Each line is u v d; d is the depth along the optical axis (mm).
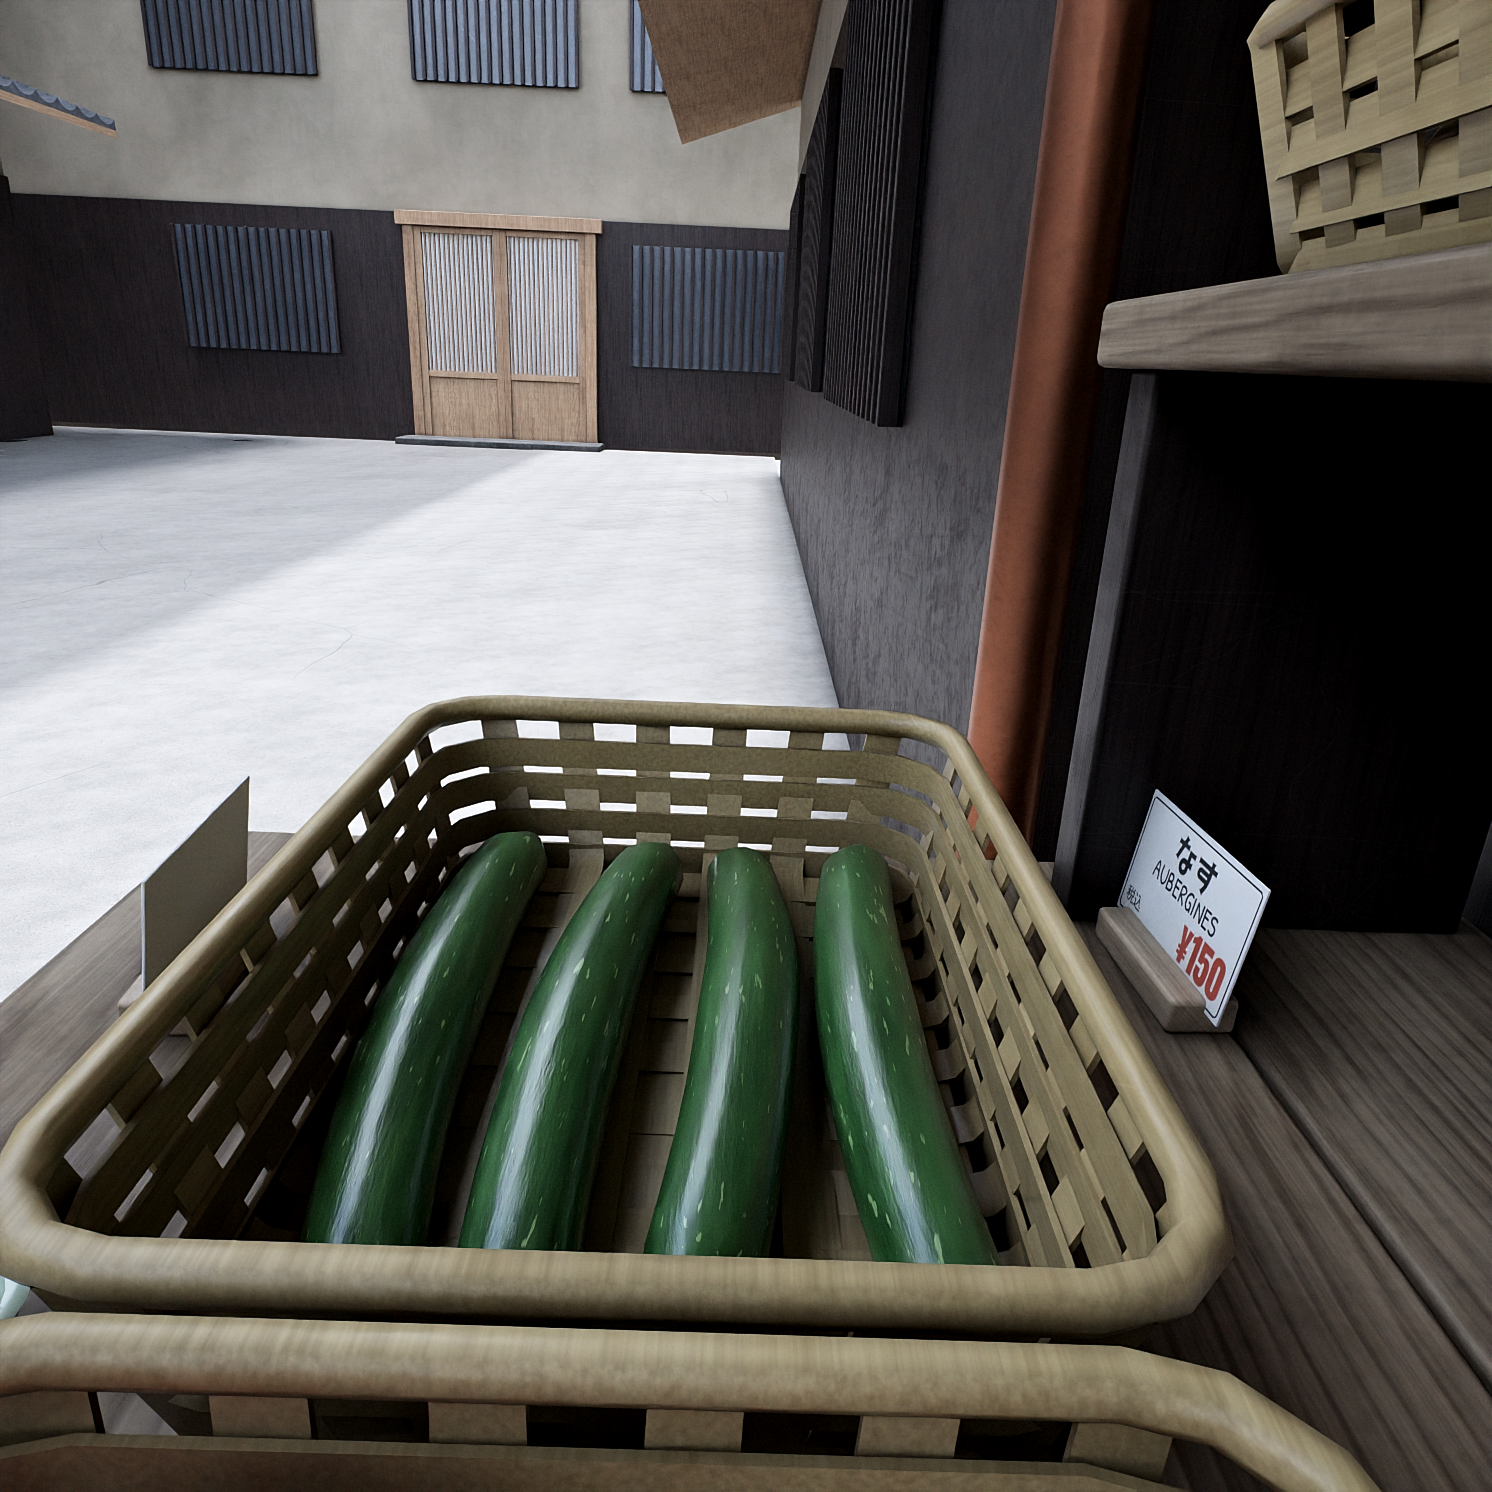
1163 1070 305
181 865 297
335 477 7599
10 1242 150
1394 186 225
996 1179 250
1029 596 694
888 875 363
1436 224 215
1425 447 328
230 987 320
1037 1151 235
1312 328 214
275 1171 238
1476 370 167
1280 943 377
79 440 9334
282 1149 243
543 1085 241
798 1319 148
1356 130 234
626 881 333
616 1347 138
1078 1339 155
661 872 349
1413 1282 241
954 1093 291
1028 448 666
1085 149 605
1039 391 652
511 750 397
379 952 309
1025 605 696
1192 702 356
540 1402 137
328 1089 267
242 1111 231
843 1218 243
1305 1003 341
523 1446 140
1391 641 349
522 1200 213
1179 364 281
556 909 369
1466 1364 218
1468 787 367
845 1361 138
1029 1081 249
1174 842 350
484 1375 136
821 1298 149
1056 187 618
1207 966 321
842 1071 261
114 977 326
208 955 223
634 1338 140
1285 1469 129
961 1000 305
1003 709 723
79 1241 151
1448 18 201
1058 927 249
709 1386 136
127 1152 192
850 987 285
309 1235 208
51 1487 140
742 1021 263
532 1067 247
